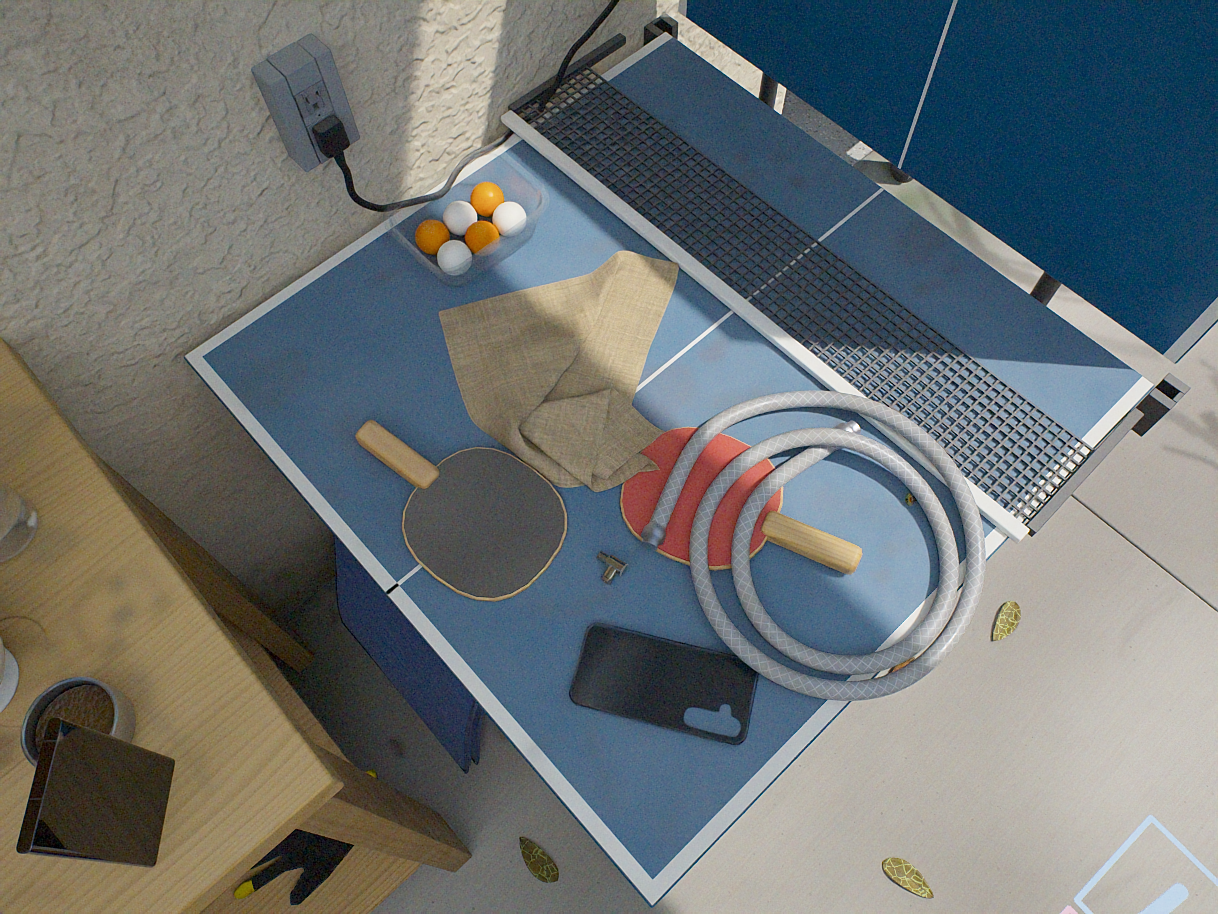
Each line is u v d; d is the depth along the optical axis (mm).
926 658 886
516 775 1581
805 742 861
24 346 941
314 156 990
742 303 1060
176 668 760
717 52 1454
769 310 1062
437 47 1054
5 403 871
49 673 760
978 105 986
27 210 847
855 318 1059
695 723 871
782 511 962
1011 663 1650
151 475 1202
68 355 986
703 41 1407
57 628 776
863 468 982
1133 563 1726
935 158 1081
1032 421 1003
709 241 1104
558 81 1174
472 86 1133
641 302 1077
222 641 769
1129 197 919
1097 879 1496
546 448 983
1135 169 894
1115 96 861
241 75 906
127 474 1170
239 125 942
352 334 1066
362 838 963
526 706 880
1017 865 1507
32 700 750
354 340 1063
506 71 1157
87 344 993
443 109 1125
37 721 726
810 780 1570
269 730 737
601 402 1007
